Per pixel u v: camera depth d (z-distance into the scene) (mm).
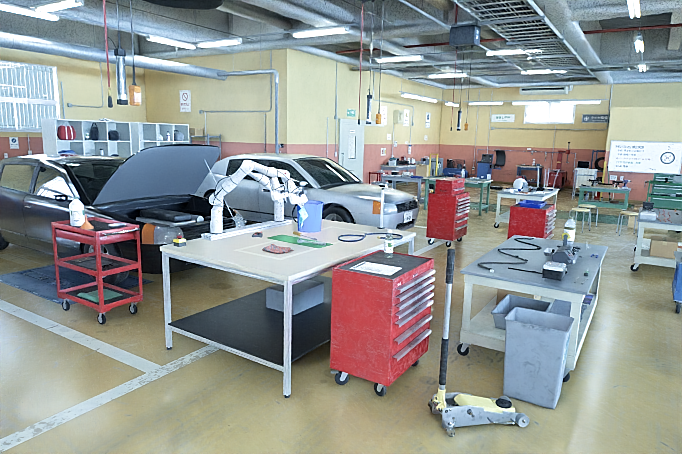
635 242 8716
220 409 3105
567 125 18086
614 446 2835
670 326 4731
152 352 3878
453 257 2796
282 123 12148
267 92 12262
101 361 3705
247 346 3500
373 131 15835
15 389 3277
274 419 3012
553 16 8040
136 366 3638
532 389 3250
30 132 12195
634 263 7184
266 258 3513
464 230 8241
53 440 2752
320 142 13385
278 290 4207
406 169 16889
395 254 3750
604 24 12756
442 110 20545
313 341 3615
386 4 9982
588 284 3513
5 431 2822
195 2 8495
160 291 5358
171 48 13547
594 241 8707
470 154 20174
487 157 19355
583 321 4150
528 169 18569
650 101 16616
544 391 3209
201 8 8595
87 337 4121
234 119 12987
